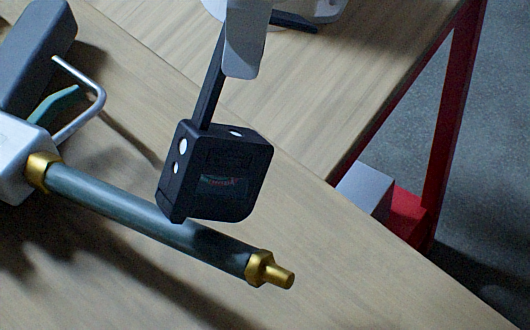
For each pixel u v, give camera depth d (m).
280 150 0.643
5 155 0.570
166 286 0.579
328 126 0.898
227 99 0.920
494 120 1.764
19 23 0.667
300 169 0.632
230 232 0.603
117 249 0.596
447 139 1.313
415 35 0.971
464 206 1.645
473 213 1.635
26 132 0.581
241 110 0.911
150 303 0.572
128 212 0.530
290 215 0.610
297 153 0.878
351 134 0.891
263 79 0.935
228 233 0.602
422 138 1.739
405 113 1.776
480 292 1.539
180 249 0.514
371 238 0.598
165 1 1.007
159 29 0.981
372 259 0.589
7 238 0.601
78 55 0.700
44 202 0.618
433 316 0.563
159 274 0.584
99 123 0.659
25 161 0.571
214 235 0.506
